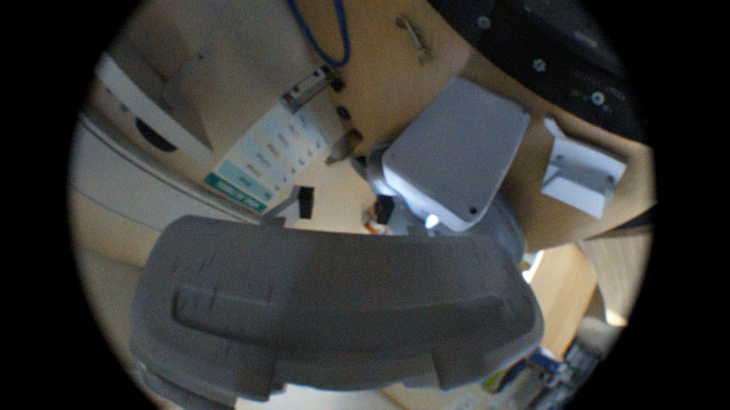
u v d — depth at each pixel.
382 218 0.130
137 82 0.060
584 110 0.064
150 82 0.084
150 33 0.083
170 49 0.119
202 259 0.060
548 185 0.123
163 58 0.119
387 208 0.124
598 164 0.076
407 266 0.079
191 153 0.119
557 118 0.095
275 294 0.059
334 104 0.377
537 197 0.167
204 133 0.151
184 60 0.143
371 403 1.852
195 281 0.053
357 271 0.073
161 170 0.176
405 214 0.120
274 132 0.321
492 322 0.062
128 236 0.172
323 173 0.509
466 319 0.063
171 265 0.053
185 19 0.108
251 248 0.071
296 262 0.071
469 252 0.091
